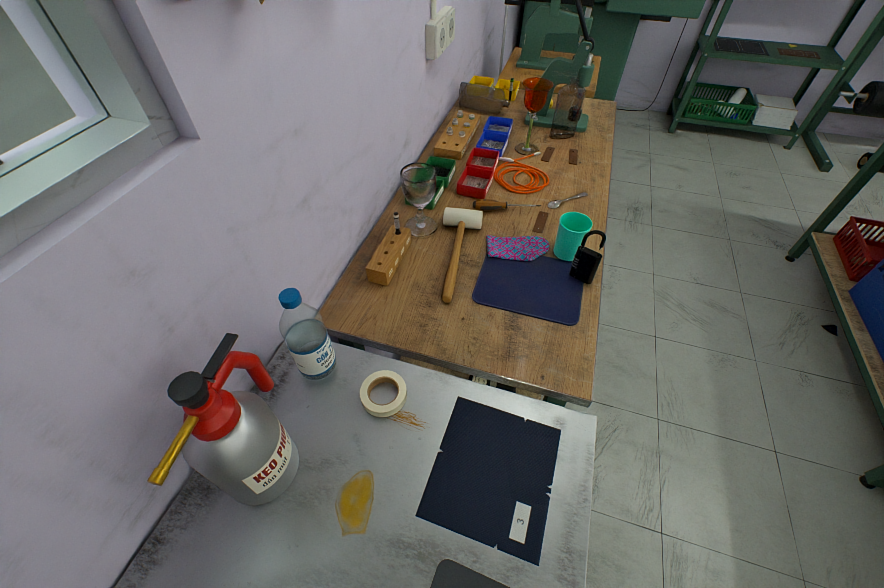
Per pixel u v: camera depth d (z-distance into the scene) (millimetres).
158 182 481
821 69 2782
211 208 566
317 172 796
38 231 405
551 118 1466
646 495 1405
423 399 720
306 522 594
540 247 1046
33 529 437
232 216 607
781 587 1239
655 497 1401
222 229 594
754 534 1330
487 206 1124
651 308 1942
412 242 1062
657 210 2430
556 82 1379
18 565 431
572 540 579
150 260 495
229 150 573
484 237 1075
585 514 601
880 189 2565
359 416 699
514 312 909
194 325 585
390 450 662
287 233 748
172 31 457
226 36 526
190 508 606
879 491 1416
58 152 446
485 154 1307
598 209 1152
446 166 1277
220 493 620
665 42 2932
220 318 632
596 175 1262
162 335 536
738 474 1451
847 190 1833
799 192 2546
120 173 467
